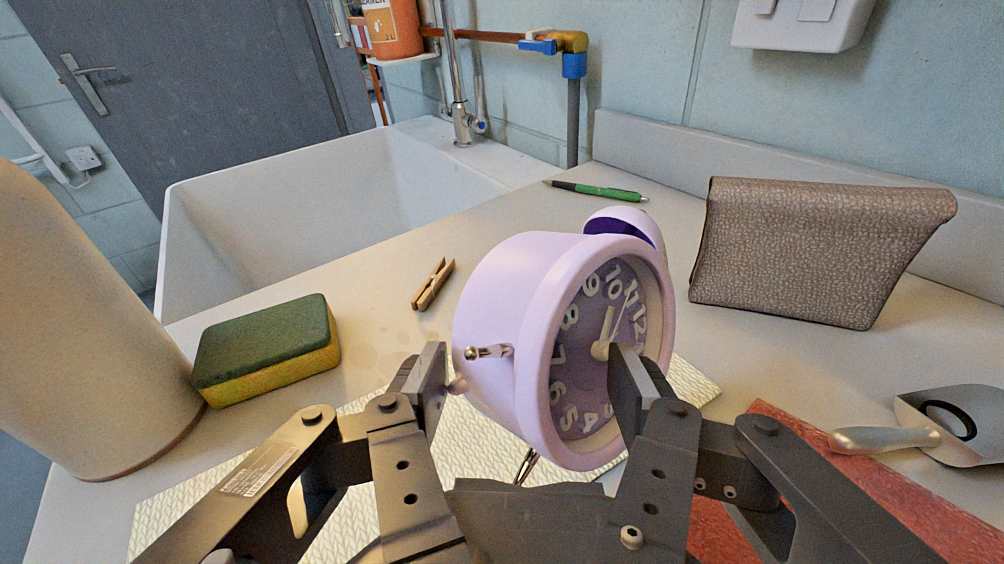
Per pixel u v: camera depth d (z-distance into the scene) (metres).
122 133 1.599
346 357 0.322
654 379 0.126
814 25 0.304
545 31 0.561
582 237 0.145
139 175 1.687
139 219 1.938
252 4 1.646
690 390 0.262
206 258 0.783
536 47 0.518
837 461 0.217
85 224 1.839
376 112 4.566
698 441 0.091
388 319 0.353
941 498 0.199
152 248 2.021
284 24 1.734
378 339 0.334
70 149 1.683
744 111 0.403
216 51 1.648
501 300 0.136
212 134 1.765
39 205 0.202
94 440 0.238
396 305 0.367
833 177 0.347
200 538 0.072
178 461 0.263
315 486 0.104
